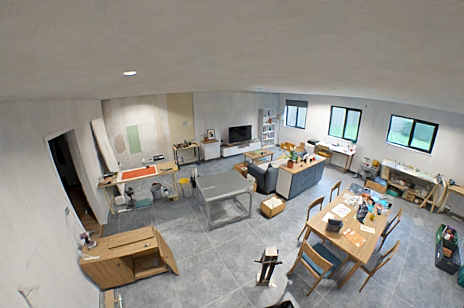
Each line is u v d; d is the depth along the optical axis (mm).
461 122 1549
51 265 810
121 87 1562
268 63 798
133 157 4742
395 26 190
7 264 393
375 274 1412
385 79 730
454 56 164
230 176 3099
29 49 212
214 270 1935
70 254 1164
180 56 626
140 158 4867
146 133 4760
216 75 1313
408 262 1338
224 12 276
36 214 864
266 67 919
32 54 241
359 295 1228
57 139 3374
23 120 867
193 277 1816
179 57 641
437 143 2162
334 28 289
